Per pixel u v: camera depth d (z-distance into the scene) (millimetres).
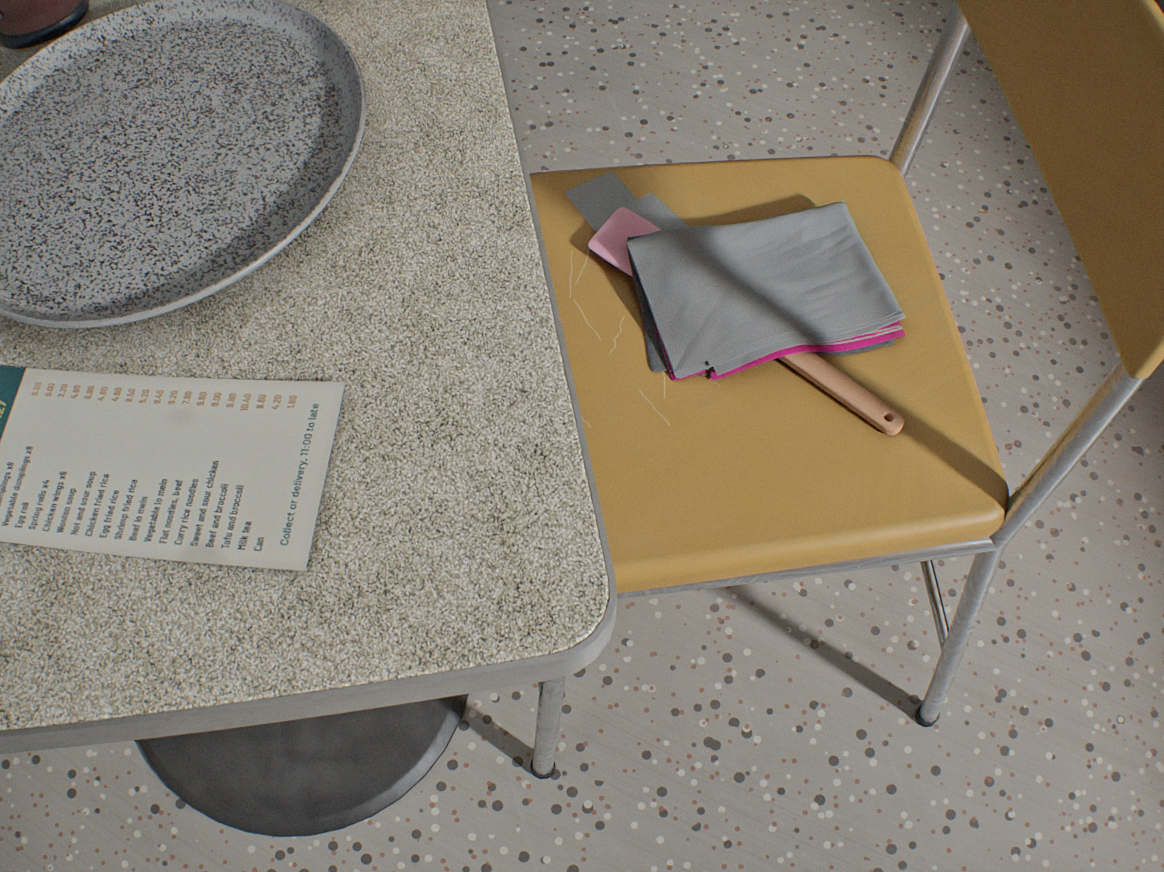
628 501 807
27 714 472
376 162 627
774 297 867
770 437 829
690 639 1258
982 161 1606
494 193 611
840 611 1266
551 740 1085
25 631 492
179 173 619
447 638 487
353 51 676
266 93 648
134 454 537
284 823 1151
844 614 1264
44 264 590
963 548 827
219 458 533
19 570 508
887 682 1221
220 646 487
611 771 1186
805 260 893
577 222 936
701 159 1614
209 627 492
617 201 945
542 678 499
